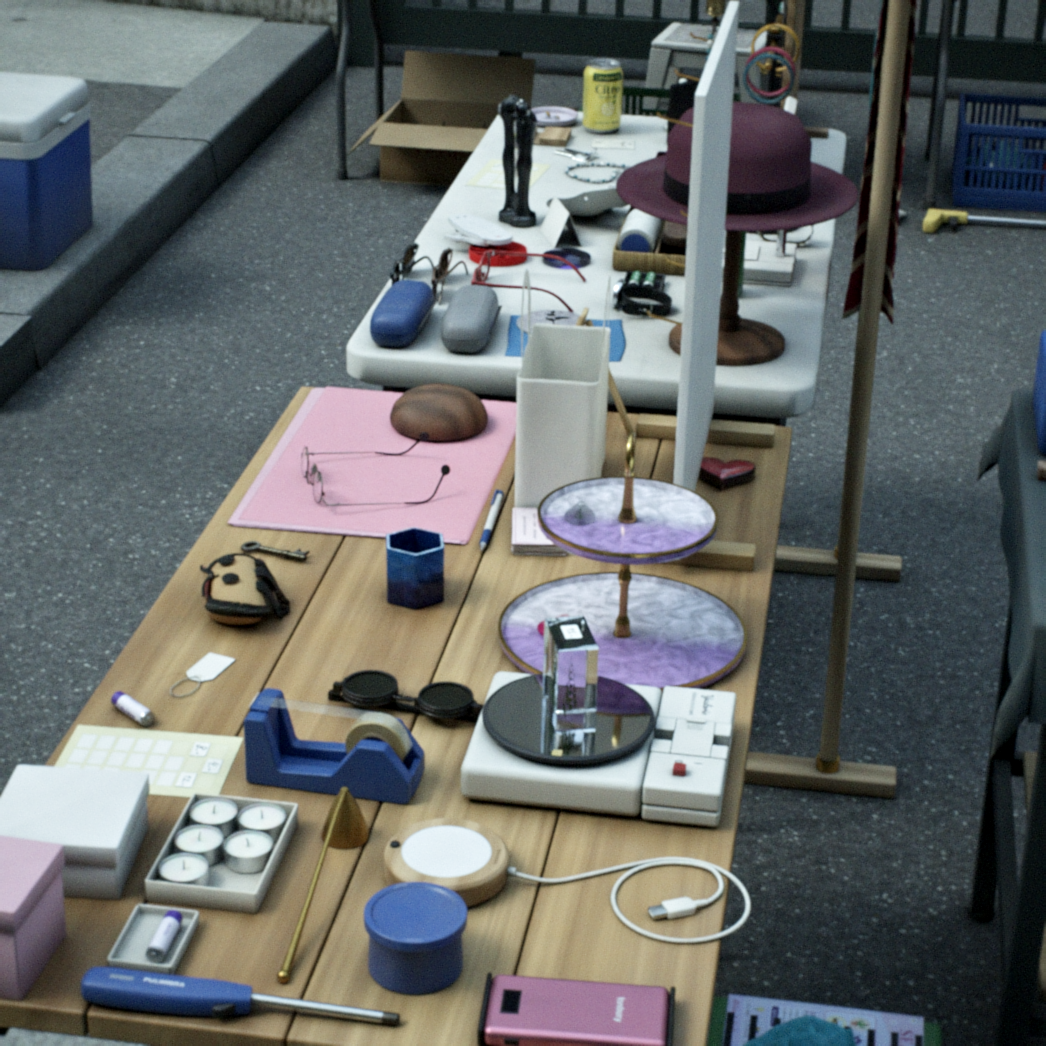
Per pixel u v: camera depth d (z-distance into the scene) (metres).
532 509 2.369
